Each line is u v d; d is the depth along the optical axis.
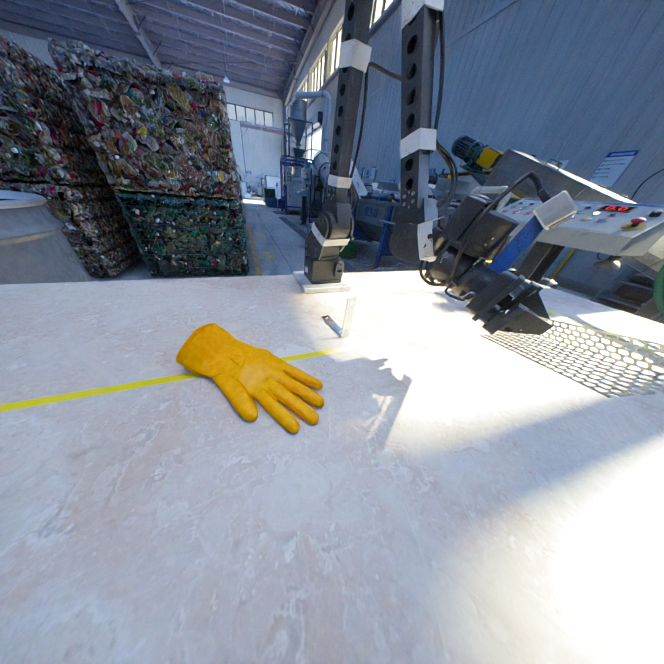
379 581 0.148
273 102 18.349
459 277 0.304
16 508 0.162
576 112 3.123
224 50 13.521
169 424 0.228
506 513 0.189
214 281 0.567
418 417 0.265
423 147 0.299
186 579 0.141
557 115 3.308
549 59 3.314
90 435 0.212
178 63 14.923
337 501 0.185
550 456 0.238
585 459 0.239
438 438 0.244
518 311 0.243
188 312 0.424
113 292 0.465
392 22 6.188
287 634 0.127
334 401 0.274
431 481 0.205
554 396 0.319
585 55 2.981
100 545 0.150
